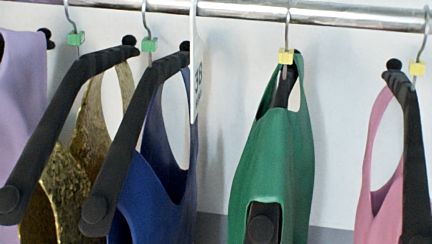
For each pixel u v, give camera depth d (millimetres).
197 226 1263
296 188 763
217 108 1143
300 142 738
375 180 1153
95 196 610
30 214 766
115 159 657
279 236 1048
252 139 716
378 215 713
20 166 656
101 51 845
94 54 813
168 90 1144
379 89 1077
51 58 1155
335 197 1182
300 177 764
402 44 1038
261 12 696
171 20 1086
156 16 1087
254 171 631
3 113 816
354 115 1105
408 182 627
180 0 707
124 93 896
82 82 776
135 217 688
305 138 757
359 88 1082
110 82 1156
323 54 1067
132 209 683
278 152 641
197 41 727
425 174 634
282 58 720
